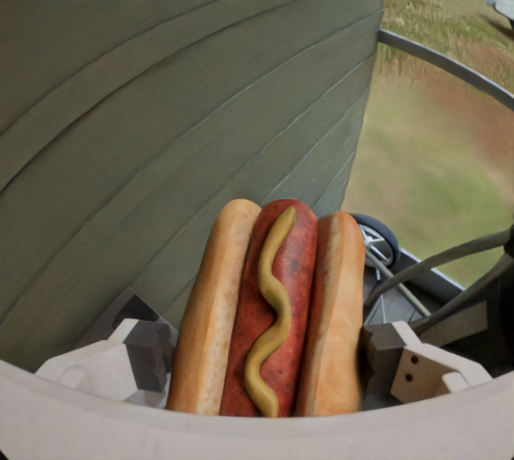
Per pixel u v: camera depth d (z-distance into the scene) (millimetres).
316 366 77
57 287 230
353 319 86
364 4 437
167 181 302
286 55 349
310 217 100
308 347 86
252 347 80
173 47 211
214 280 92
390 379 77
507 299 361
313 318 89
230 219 100
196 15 207
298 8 308
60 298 242
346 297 86
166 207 321
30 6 99
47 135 162
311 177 673
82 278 259
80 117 182
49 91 149
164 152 272
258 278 86
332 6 362
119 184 249
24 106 138
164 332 88
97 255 265
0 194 150
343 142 748
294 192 631
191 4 198
